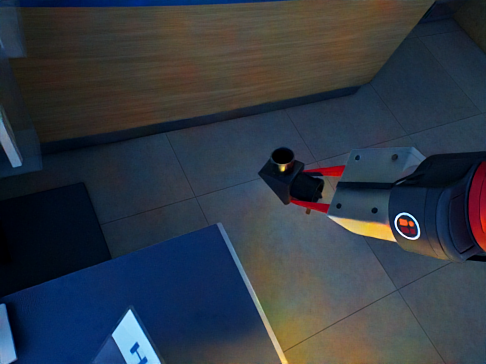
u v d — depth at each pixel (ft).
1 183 4.434
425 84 7.894
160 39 3.946
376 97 7.252
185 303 2.392
